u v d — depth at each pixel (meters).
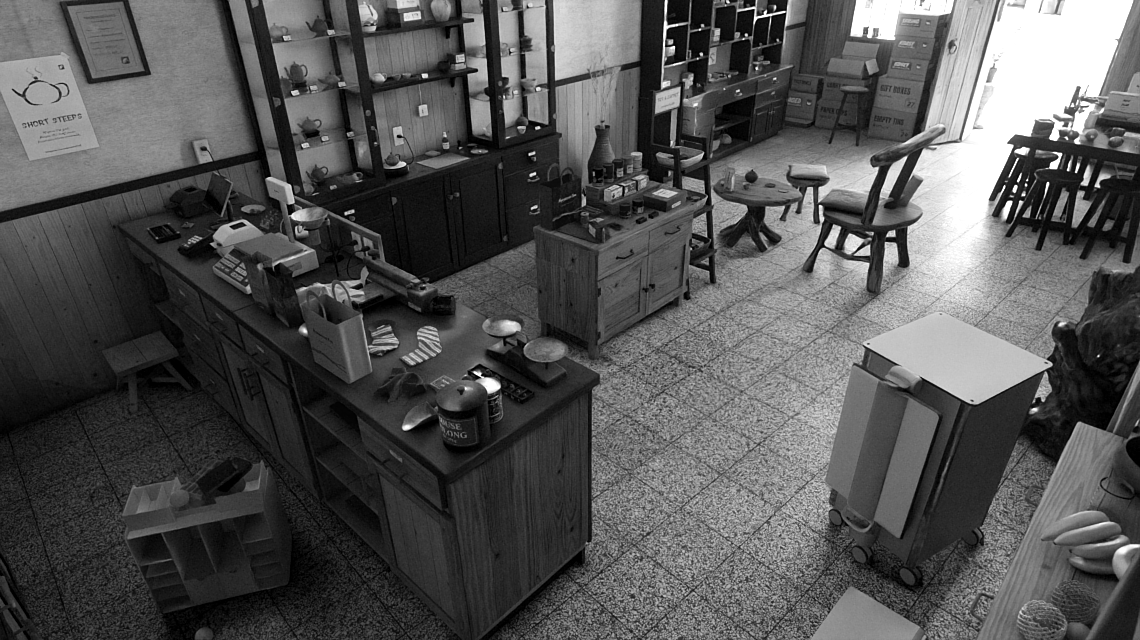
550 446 2.269
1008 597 1.565
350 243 3.059
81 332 3.639
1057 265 4.901
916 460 2.292
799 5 8.038
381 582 2.672
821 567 2.685
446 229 4.745
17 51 3.078
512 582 2.381
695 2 6.474
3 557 2.562
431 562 2.270
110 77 3.347
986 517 2.886
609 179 4.079
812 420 3.465
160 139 3.616
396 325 2.614
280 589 2.655
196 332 3.282
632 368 3.903
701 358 3.975
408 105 4.610
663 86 6.520
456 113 4.921
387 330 2.526
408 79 4.345
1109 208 4.797
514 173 5.037
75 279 3.536
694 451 3.285
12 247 3.296
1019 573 1.621
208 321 3.073
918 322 2.592
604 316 3.856
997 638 1.478
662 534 2.847
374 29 4.110
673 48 6.345
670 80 6.564
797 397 3.633
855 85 7.751
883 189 6.326
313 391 2.669
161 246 3.322
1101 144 4.853
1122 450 1.861
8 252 3.292
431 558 2.256
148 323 3.875
